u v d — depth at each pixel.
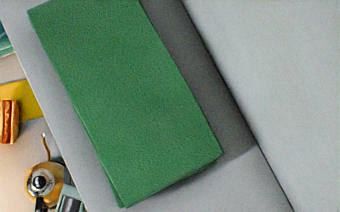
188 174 0.546
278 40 0.420
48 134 1.456
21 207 1.397
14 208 1.394
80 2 0.582
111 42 0.573
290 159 0.529
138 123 0.550
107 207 0.580
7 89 1.475
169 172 0.540
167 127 0.553
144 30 0.578
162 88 0.564
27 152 1.437
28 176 1.274
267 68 0.473
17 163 1.427
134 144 0.543
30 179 1.262
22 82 1.485
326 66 0.360
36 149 1.442
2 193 1.401
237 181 0.602
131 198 0.531
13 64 1.500
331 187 0.456
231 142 0.614
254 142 0.617
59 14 0.575
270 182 0.606
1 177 1.412
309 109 0.423
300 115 0.448
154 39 0.576
